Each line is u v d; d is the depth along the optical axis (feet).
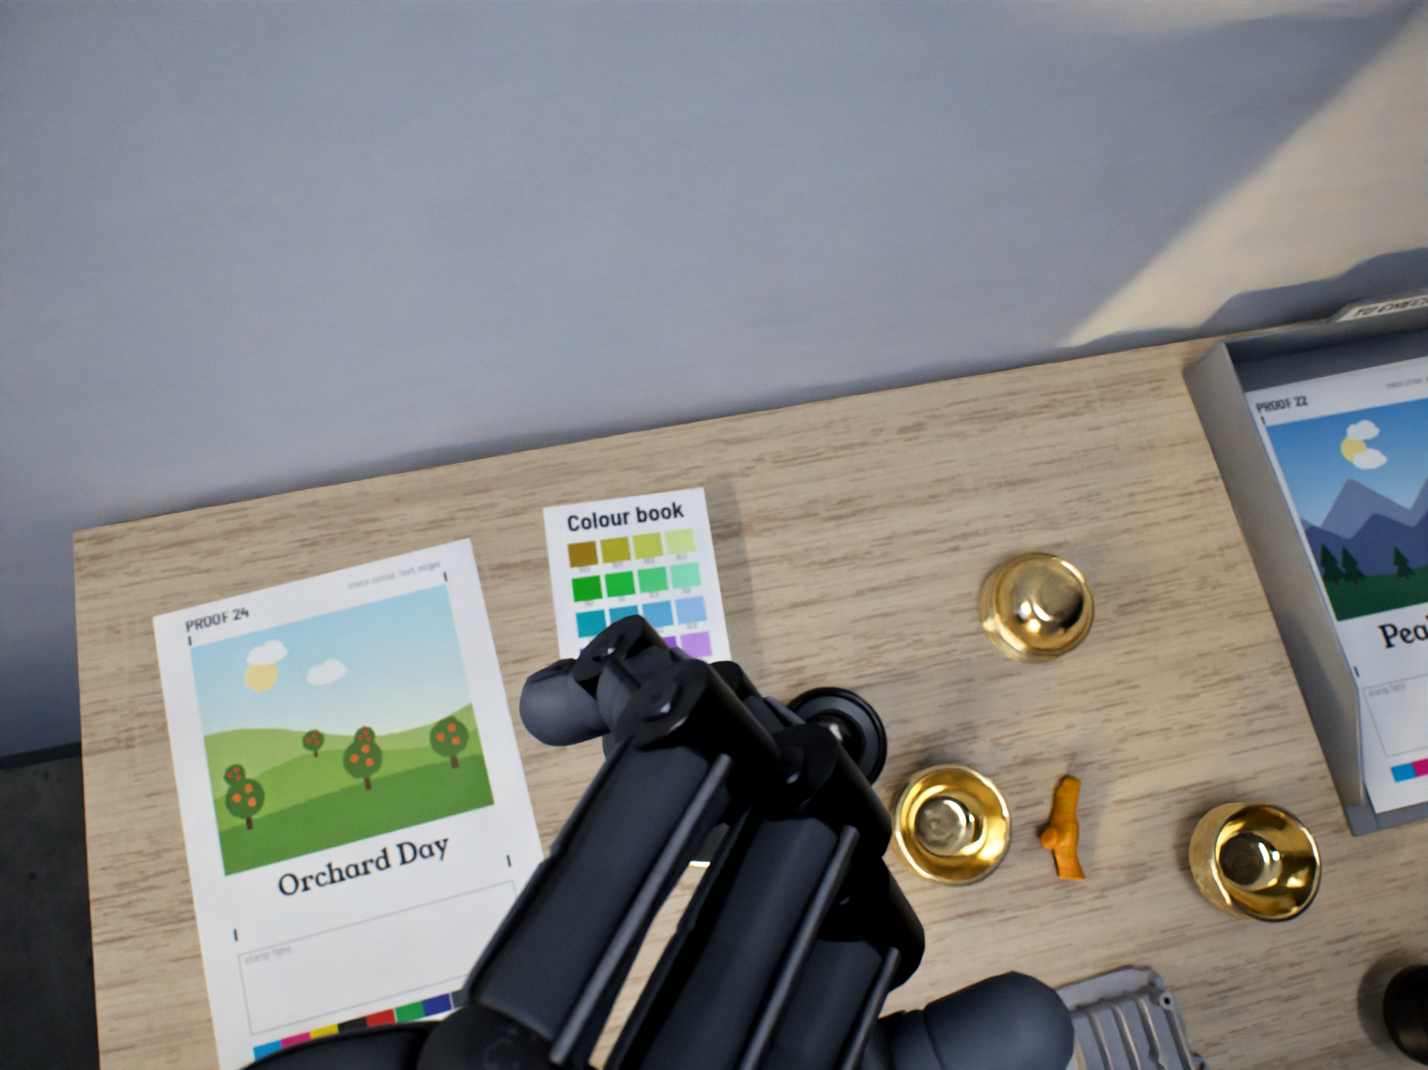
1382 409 2.361
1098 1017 1.877
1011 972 0.396
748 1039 0.310
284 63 1.121
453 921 1.978
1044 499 2.279
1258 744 2.145
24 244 1.313
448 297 1.657
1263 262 2.145
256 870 1.988
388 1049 0.277
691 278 1.756
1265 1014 1.993
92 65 1.065
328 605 2.142
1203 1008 1.992
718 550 2.213
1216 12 1.343
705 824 0.328
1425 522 2.285
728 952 0.325
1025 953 2.009
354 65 1.145
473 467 2.242
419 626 2.138
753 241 1.681
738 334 1.996
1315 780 2.128
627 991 1.959
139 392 1.738
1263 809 1.956
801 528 2.235
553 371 1.990
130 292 1.462
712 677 0.341
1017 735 2.129
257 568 2.158
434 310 1.686
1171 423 2.345
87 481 2.025
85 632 2.104
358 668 2.107
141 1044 1.893
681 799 0.322
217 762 2.042
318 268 1.506
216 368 1.716
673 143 1.397
